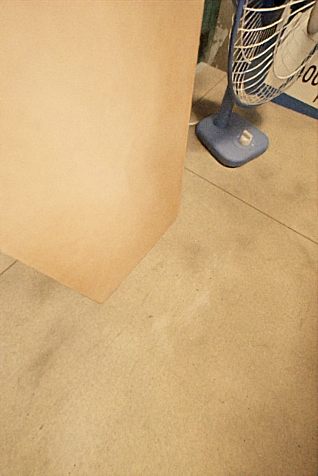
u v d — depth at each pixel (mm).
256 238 483
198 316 402
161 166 276
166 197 354
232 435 326
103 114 155
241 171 577
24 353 365
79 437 320
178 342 381
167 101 210
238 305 414
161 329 390
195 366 364
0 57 99
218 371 362
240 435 326
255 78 419
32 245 171
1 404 335
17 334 378
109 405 337
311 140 643
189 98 242
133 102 174
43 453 312
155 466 309
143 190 272
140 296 416
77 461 309
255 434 328
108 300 410
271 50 386
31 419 328
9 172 125
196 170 573
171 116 230
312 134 656
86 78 131
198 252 463
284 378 361
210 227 493
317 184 564
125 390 346
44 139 132
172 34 171
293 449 323
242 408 341
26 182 137
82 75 128
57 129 134
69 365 359
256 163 593
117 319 395
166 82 194
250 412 339
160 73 182
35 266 189
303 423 337
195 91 744
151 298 415
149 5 143
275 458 318
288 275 445
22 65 105
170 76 194
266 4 376
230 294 423
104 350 371
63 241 199
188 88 229
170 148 269
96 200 205
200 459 313
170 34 169
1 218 137
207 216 506
